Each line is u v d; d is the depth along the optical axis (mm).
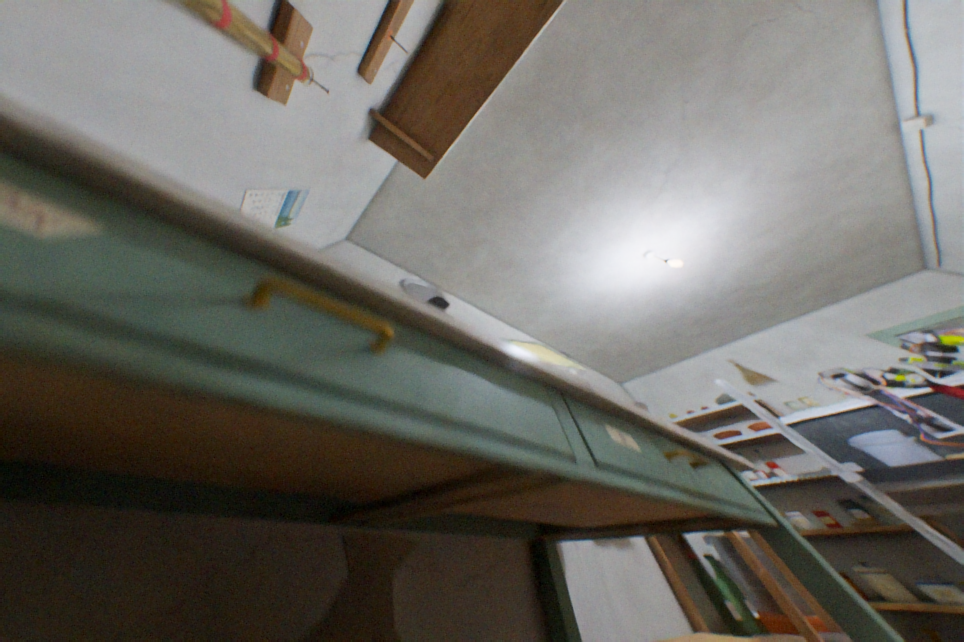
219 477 351
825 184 1606
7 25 223
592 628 741
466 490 329
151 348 132
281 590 474
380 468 318
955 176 1433
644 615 873
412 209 1724
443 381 248
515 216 1756
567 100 1324
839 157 1502
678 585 1027
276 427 229
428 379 238
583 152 1488
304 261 238
